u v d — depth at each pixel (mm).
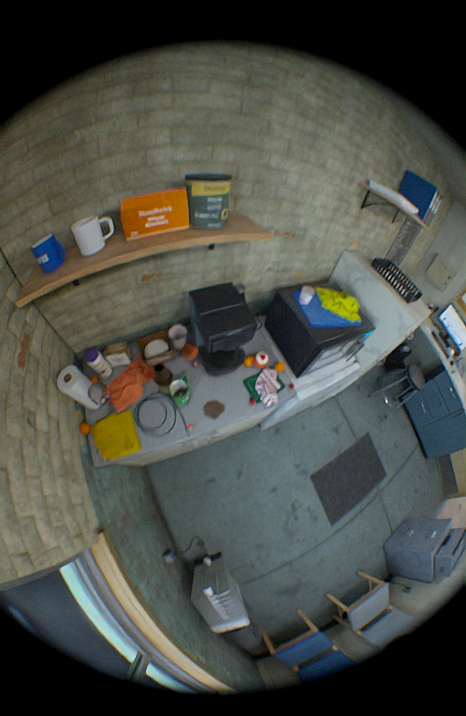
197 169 408
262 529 1237
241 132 307
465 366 1073
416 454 1508
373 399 1879
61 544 266
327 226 752
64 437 561
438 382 1245
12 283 380
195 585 708
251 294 1050
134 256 420
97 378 861
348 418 1757
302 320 803
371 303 896
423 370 1769
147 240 441
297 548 1128
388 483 1374
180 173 405
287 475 1479
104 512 583
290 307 841
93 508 524
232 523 1262
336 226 760
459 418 957
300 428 1696
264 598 852
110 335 885
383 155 319
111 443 711
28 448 348
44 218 316
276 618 687
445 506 1001
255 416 1130
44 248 314
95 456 681
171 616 381
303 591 859
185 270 763
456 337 1094
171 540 1098
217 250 728
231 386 891
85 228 339
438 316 1359
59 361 690
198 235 460
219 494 1384
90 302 680
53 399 569
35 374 489
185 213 435
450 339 1253
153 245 425
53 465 433
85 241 369
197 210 426
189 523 1242
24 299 333
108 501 660
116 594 309
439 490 1176
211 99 178
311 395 995
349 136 278
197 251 700
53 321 646
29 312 492
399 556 720
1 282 317
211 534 1205
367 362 1054
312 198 596
